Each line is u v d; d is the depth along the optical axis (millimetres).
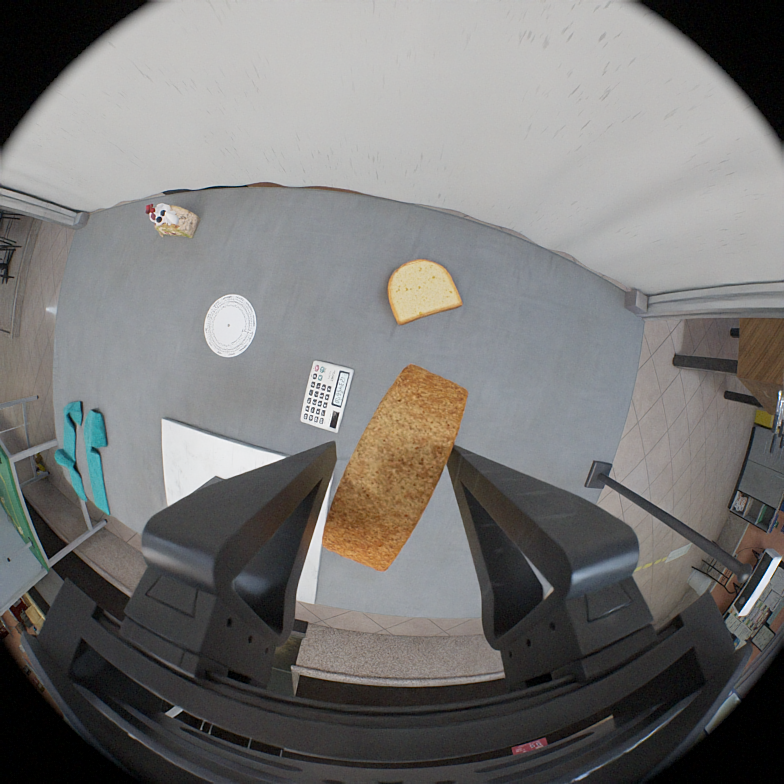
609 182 189
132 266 372
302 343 417
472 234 400
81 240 336
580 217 279
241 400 427
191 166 279
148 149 193
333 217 387
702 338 1223
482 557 72
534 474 469
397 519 87
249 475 66
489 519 82
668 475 1373
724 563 128
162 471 441
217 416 429
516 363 435
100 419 401
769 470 997
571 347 435
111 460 433
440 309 391
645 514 1411
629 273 364
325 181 361
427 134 219
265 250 390
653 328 1196
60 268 930
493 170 261
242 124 202
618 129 112
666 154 99
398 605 508
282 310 408
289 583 64
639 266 323
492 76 117
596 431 463
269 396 428
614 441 469
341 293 408
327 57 113
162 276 383
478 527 80
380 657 1239
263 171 332
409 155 263
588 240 336
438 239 400
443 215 393
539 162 214
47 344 1017
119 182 252
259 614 57
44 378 1055
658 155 108
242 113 179
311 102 179
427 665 1205
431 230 397
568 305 423
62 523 961
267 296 403
